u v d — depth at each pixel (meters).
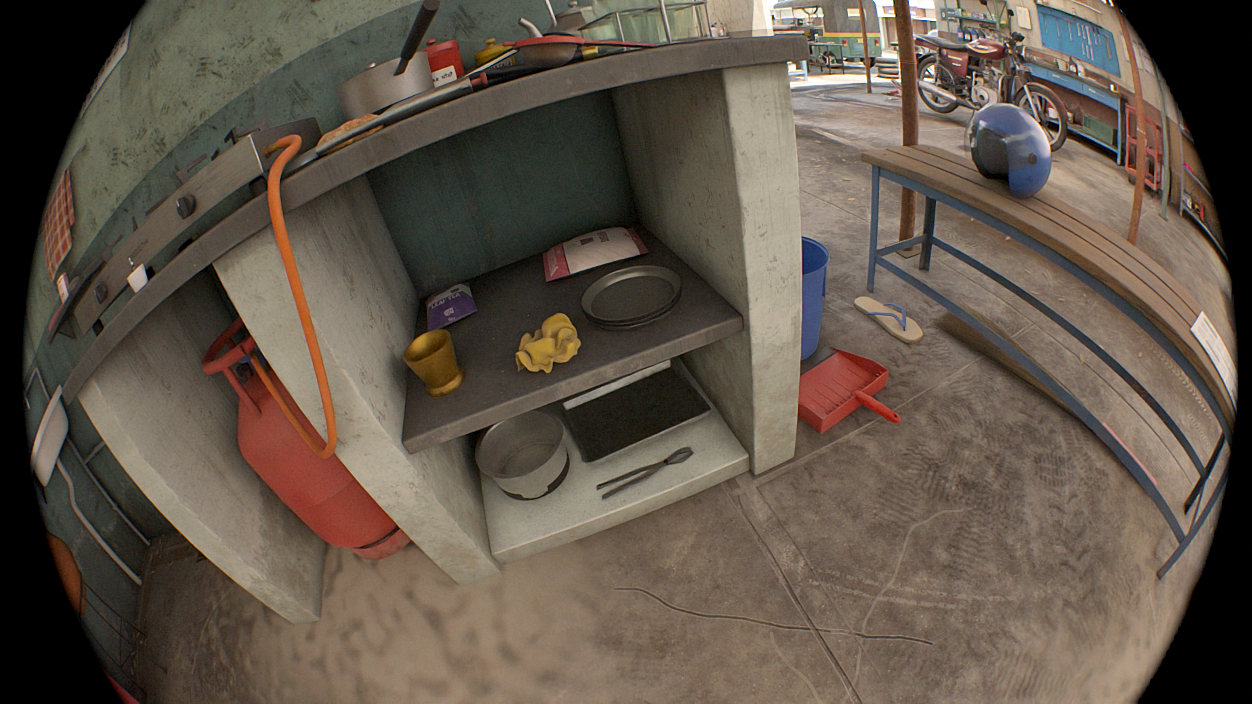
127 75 0.333
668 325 0.729
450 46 0.662
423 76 0.548
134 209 0.574
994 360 0.993
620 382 1.157
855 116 3.465
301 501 0.734
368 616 0.808
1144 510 0.496
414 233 0.946
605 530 0.909
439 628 0.777
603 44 0.446
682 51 0.416
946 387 0.982
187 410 0.613
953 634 0.558
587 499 0.918
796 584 0.732
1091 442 0.704
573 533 0.884
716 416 1.023
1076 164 2.202
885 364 1.095
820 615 0.675
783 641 0.654
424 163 0.868
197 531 0.560
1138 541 0.459
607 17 0.511
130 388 0.445
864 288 1.372
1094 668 0.338
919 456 0.861
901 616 0.622
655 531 0.885
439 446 0.817
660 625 0.728
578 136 0.946
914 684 0.519
